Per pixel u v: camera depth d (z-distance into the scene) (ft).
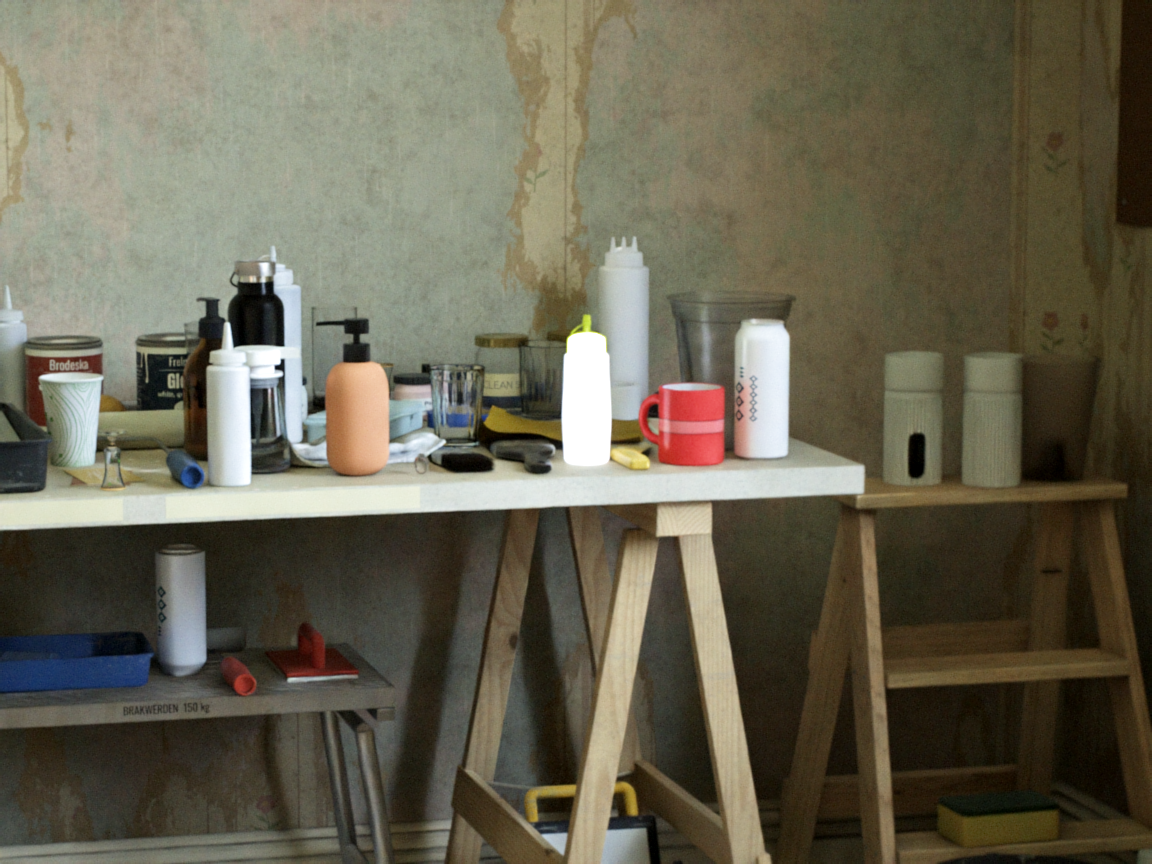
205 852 14.929
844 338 15.269
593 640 14.761
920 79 15.162
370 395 12.522
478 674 14.726
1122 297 14.967
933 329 15.355
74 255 14.452
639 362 14.536
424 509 12.452
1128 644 14.365
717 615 13.047
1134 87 14.716
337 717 14.645
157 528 14.711
